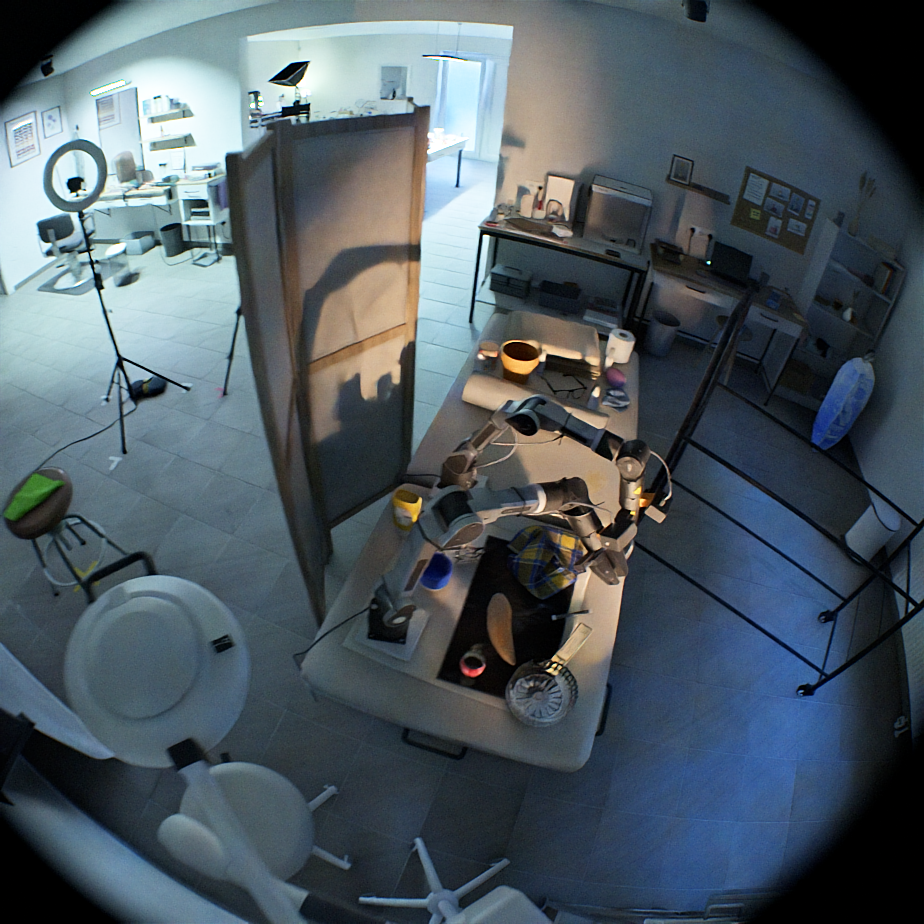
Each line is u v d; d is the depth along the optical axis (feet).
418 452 5.155
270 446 3.263
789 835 3.797
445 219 16.902
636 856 4.006
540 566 4.076
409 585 3.186
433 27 16.741
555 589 4.069
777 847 3.714
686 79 7.282
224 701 1.365
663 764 4.849
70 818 3.146
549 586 4.086
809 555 7.164
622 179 9.593
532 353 5.963
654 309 11.539
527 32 7.744
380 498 6.942
